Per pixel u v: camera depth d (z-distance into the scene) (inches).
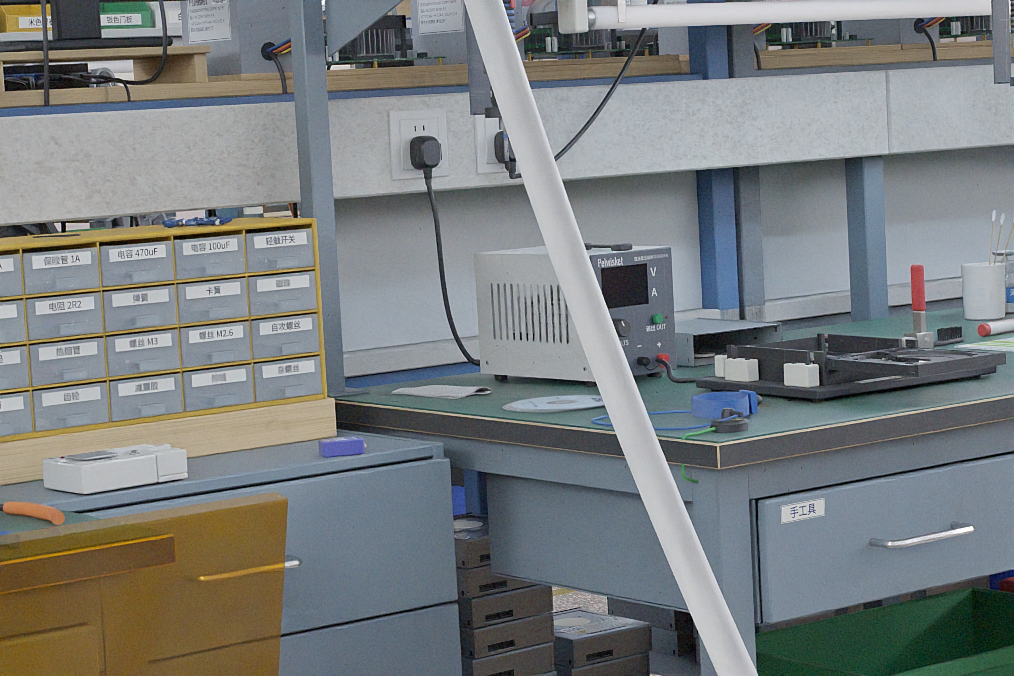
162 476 103.62
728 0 143.05
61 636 82.55
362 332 130.64
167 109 117.45
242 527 104.83
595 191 139.32
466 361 133.13
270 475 106.27
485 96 114.81
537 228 137.06
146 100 123.92
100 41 122.45
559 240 13.47
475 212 134.56
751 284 144.71
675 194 142.73
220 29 128.79
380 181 124.55
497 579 140.92
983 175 157.50
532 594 142.34
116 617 84.25
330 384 121.04
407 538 109.78
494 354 123.43
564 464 107.48
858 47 152.27
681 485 101.59
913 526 105.71
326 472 107.97
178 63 127.08
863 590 104.14
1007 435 109.59
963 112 148.64
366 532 108.50
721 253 143.26
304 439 114.24
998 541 108.83
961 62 154.57
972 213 157.07
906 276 153.89
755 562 101.40
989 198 157.91
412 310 132.43
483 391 118.92
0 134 112.46
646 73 142.50
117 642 84.32
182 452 104.13
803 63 149.57
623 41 144.95
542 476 108.77
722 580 100.19
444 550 110.98
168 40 124.61
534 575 113.07
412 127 125.35
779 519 101.19
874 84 144.24
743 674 13.38
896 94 145.32
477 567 140.00
